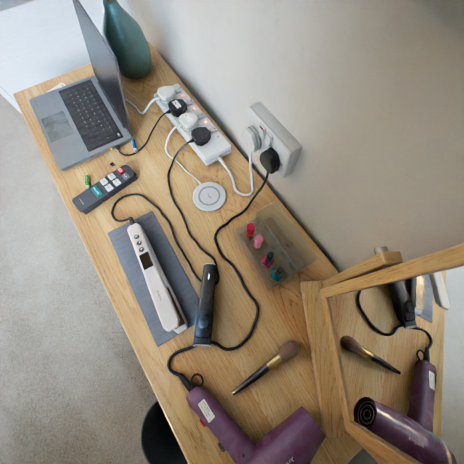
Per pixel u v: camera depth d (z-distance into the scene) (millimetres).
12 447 1049
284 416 477
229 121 694
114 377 1148
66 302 1266
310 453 400
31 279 1305
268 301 555
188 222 621
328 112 369
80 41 905
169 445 958
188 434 465
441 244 326
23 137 1641
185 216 627
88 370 1157
